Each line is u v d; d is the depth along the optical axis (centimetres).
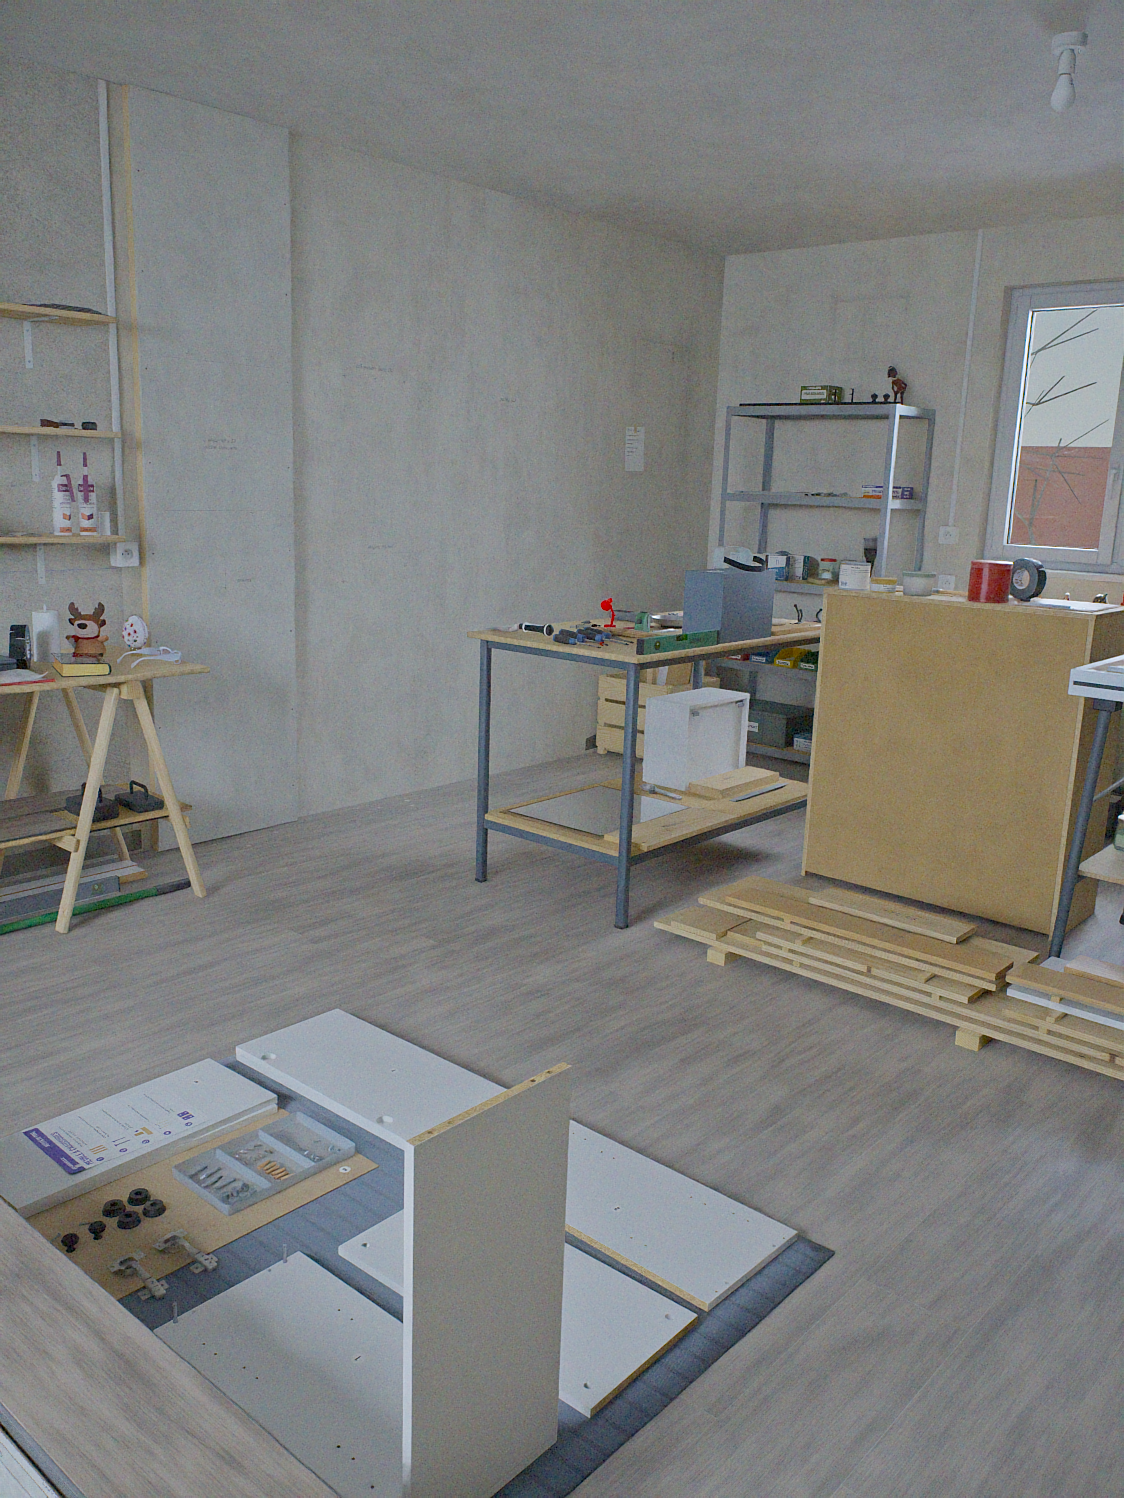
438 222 487.0
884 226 548.4
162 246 396.8
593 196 510.3
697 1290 205.6
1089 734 370.3
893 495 571.1
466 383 512.7
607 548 600.8
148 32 335.0
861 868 418.0
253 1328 192.8
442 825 480.0
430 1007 315.9
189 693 432.3
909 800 402.7
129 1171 235.5
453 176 484.6
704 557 664.3
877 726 406.6
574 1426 177.3
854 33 317.3
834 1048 300.9
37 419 380.6
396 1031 301.7
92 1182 229.3
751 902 349.2
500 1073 282.3
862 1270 215.8
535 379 543.2
